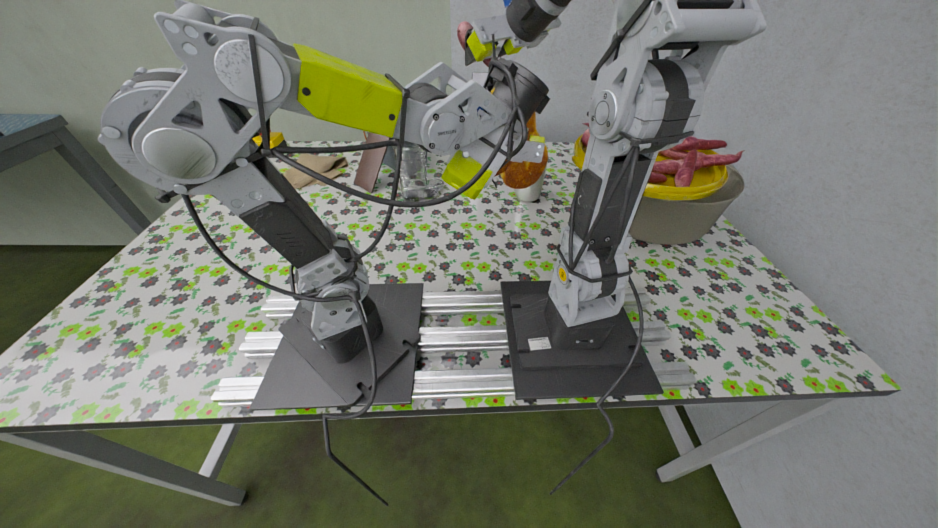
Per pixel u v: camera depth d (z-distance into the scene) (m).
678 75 0.245
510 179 0.559
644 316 0.553
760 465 0.818
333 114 0.244
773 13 0.790
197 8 0.210
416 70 1.092
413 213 0.757
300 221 0.288
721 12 0.206
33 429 0.412
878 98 0.587
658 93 0.238
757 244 0.830
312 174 0.234
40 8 0.955
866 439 0.601
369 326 0.432
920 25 0.533
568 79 1.030
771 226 0.792
